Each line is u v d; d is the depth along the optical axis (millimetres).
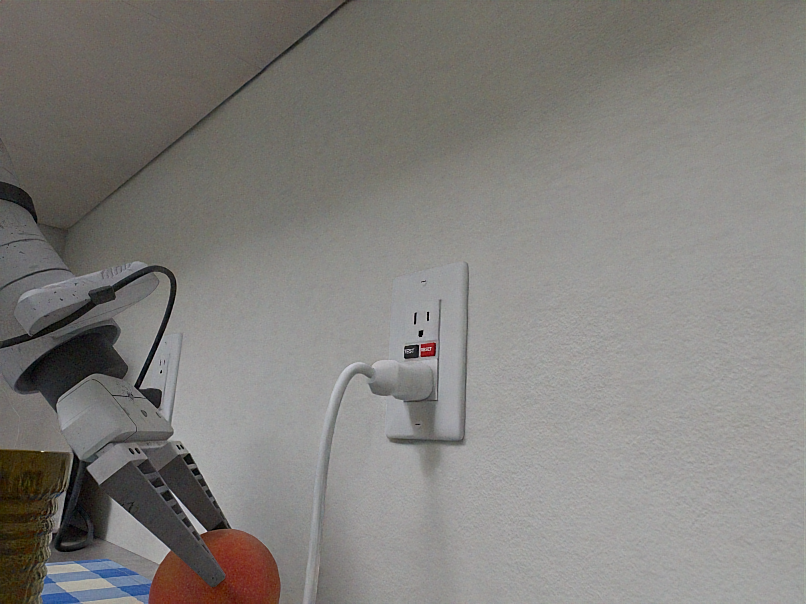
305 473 499
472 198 416
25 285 393
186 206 815
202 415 661
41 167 994
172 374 729
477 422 376
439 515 384
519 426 352
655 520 285
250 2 596
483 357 382
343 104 565
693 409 282
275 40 651
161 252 854
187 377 709
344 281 510
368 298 481
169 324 781
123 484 339
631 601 286
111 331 445
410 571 393
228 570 374
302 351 537
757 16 294
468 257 408
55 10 621
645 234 316
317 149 585
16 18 636
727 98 298
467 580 359
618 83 346
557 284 351
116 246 1022
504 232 388
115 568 628
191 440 669
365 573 424
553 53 386
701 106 307
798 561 241
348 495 454
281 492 520
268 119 678
